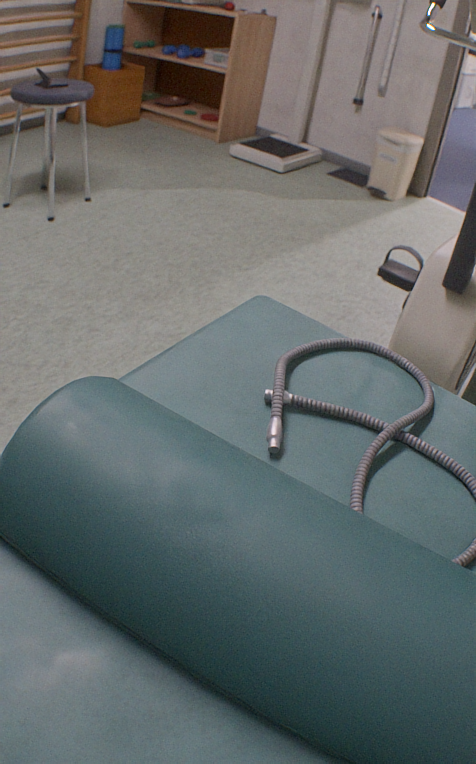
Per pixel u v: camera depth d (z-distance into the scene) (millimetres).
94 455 425
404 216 2891
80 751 336
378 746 328
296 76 3255
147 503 404
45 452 429
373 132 3159
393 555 390
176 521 396
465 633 344
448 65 2701
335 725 339
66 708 360
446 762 310
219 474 424
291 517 403
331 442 610
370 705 331
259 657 357
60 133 3196
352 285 2209
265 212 2619
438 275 1182
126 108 3404
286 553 381
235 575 375
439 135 2940
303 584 368
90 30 3164
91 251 2123
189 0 3007
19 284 1893
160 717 367
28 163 2764
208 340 714
